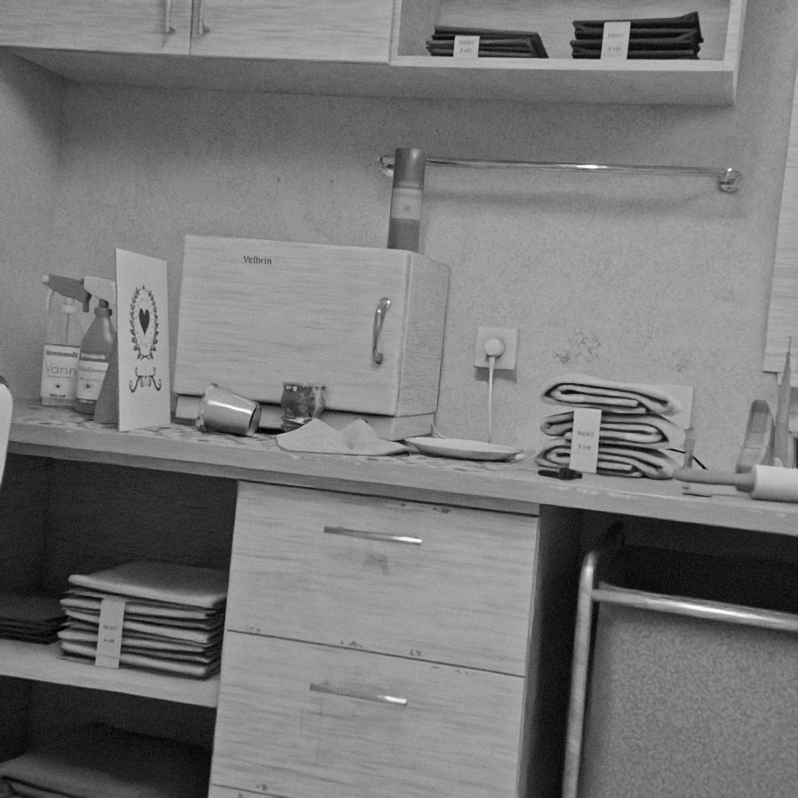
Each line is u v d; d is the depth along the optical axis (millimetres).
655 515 1822
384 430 2225
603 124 2452
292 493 2012
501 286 2507
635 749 1872
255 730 2031
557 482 1872
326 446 2059
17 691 2731
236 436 2172
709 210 2400
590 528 2464
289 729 2016
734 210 2388
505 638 1921
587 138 2460
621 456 2076
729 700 1839
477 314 2521
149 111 2709
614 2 2437
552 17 2468
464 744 1940
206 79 2559
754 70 2378
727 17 2382
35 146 2679
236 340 2278
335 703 1995
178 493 2689
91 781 2264
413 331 2275
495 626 1925
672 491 1899
